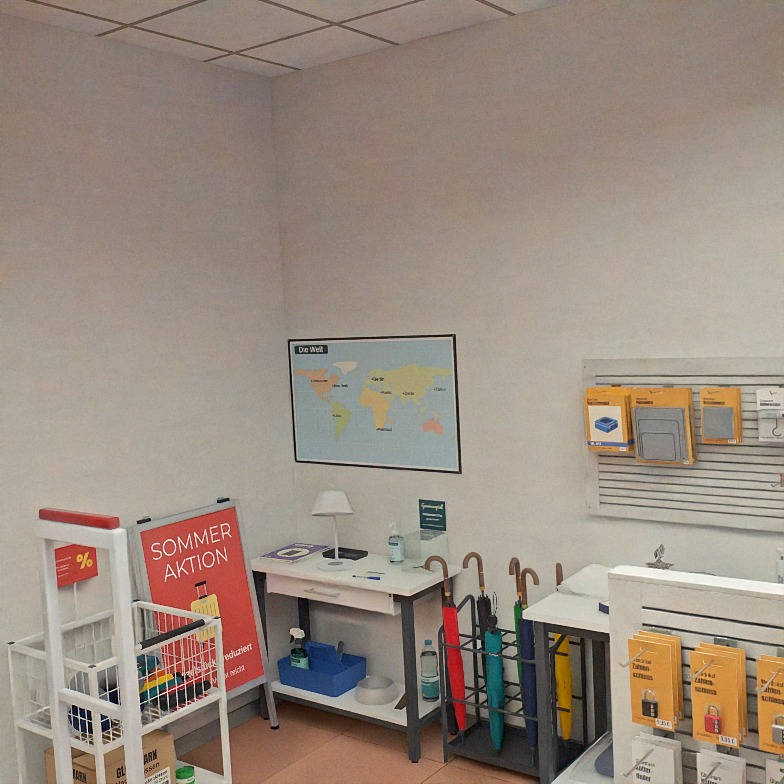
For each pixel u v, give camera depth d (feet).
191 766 12.849
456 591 14.730
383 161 14.729
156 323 14.048
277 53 14.504
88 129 13.063
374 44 14.285
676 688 5.799
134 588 13.779
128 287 13.633
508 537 14.081
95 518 7.766
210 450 14.936
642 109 12.257
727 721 5.513
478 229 13.858
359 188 15.054
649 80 12.166
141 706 11.923
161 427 14.145
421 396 14.733
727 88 11.612
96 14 12.262
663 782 5.822
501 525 14.132
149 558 13.728
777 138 11.333
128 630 7.738
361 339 15.299
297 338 16.141
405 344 14.813
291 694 15.194
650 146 12.244
